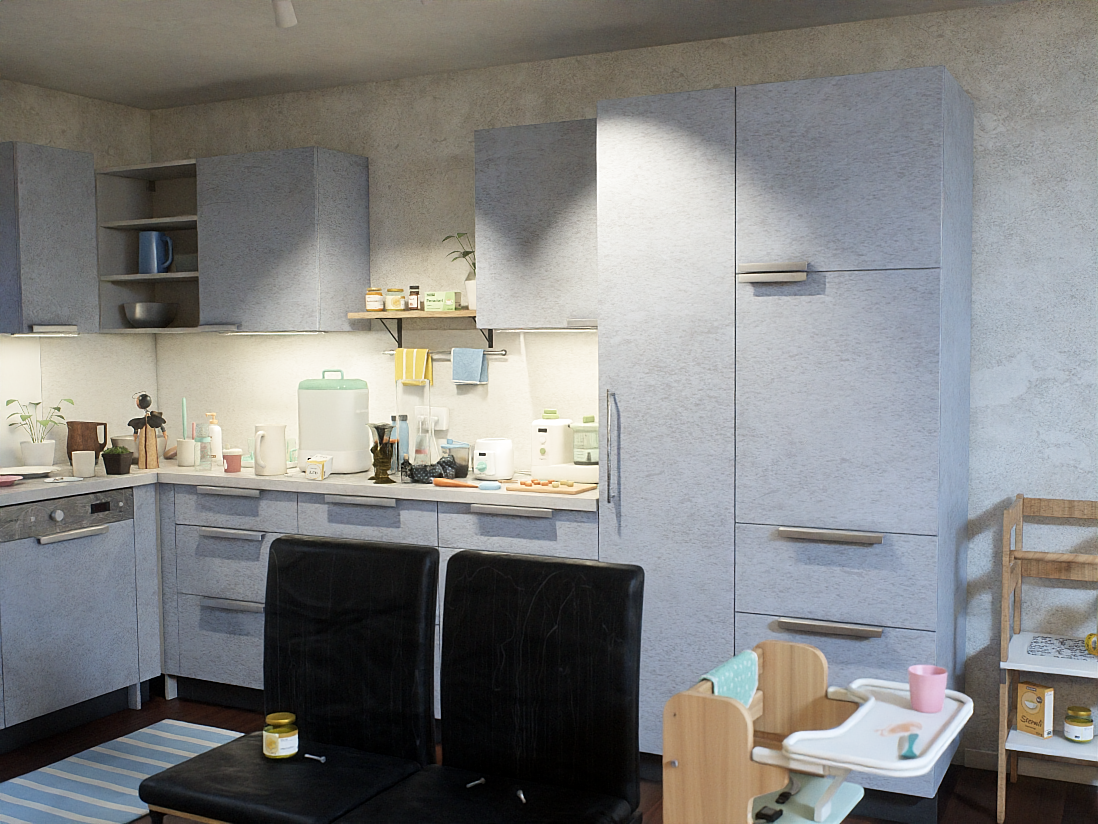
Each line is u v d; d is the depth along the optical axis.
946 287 3.328
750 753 2.007
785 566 3.494
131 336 5.261
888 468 3.341
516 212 4.125
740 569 3.557
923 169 3.246
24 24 3.845
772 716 2.402
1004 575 3.384
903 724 2.090
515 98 4.493
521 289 4.135
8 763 3.979
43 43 4.096
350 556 2.793
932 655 3.318
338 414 4.442
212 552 4.501
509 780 2.540
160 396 5.400
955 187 3.436
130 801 3.627
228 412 5.223
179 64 4.438
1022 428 3.755
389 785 2.561
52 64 4.411
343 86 4.845
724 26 3.959
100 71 4.537
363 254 4.793
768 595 3.523
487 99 4.548
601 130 3.670
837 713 2.332
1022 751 3.744
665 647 3.683
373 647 2.737
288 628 2.848
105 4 3.628
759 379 3.494
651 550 3.684
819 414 3.420
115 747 4.105
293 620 2.842
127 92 4.931
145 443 4.694
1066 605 3.728
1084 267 3.644
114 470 4.500
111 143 5.140
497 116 4.533
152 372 5.377
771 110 3.426
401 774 2.608
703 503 3.597
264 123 5.040
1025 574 3.707
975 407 3.815
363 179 4.780
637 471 3.688
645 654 3.715
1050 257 3.686
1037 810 3.524
